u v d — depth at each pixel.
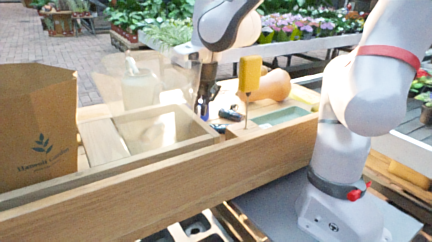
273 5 5.965
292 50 2.961
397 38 0.427
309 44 3.067
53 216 0.395
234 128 0.697
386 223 0.661
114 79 3.814
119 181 0.432
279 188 0.762
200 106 0.837
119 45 5.141
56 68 0.504
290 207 0.699
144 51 4.642
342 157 0.548
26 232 0.382
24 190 0.408
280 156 0.644
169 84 3.695
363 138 0.558
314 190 0.616
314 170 0.611
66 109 0.430
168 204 0.510
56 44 5.673
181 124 0.706
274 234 0.623
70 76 0.506
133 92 0.829
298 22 3.417
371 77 0.431
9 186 0.422
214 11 0.547
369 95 0.419
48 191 0.420
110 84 3.641
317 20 3.591
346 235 0.582
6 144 0.385
